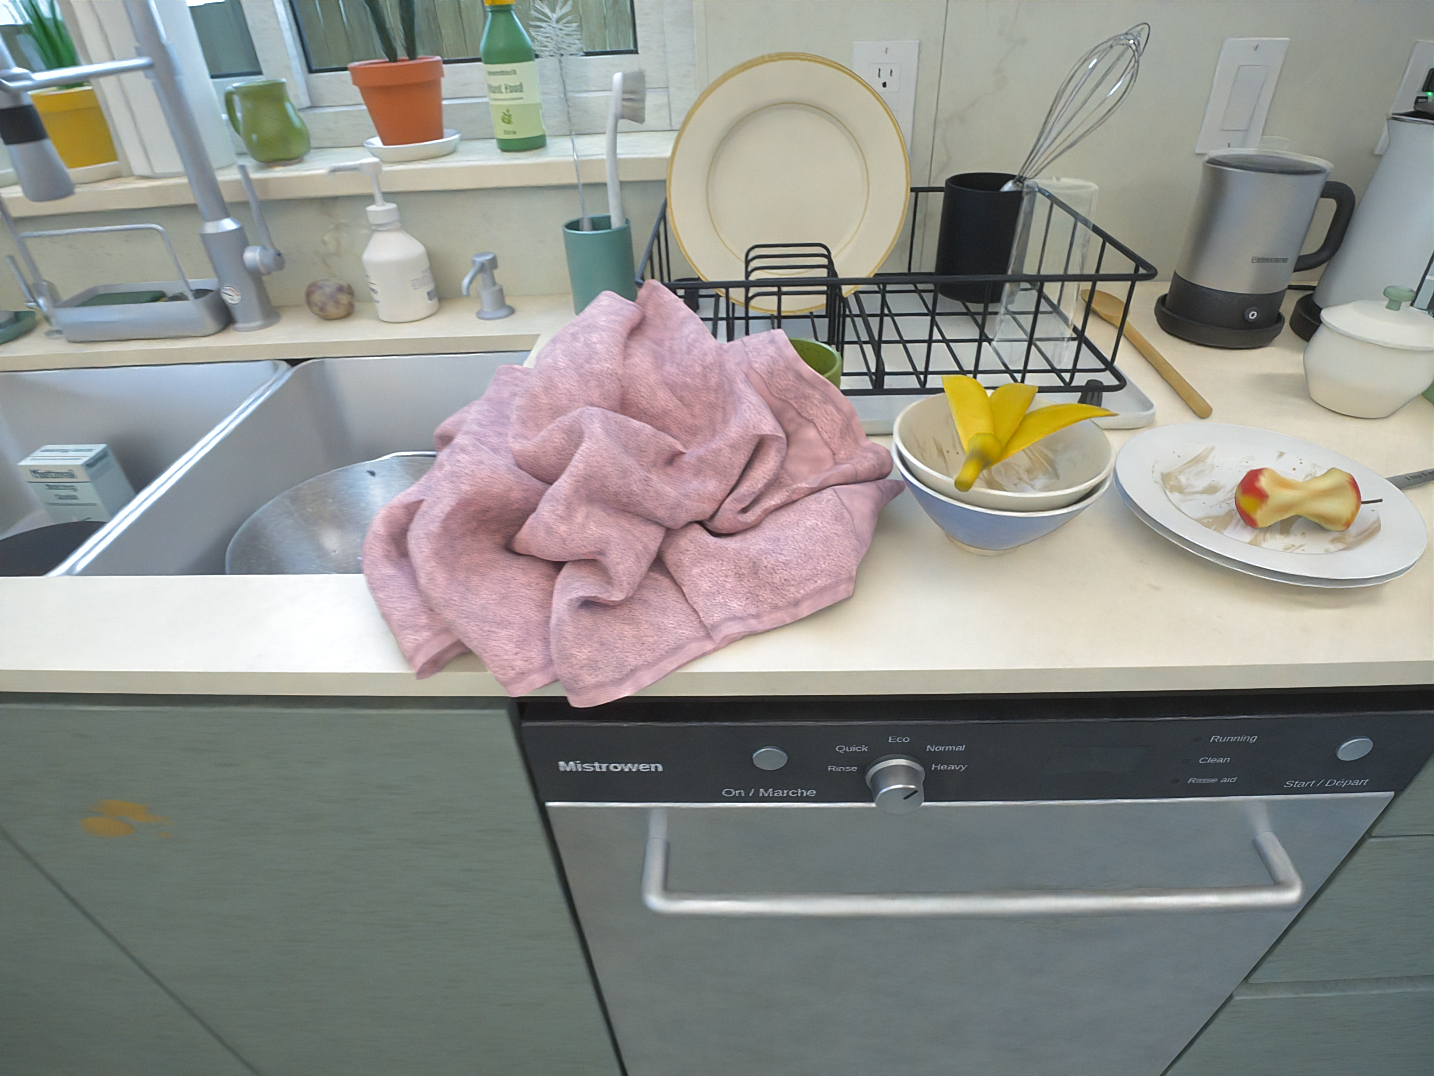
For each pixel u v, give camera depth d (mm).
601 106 962
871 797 513
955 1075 811
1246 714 462
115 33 796
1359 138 821
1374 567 440
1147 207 874
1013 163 852
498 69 844
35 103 838
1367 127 814
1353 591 460
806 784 506
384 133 873
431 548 428
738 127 701
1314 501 475
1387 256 685
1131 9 760
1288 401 663
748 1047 773
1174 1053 771
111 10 784
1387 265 686
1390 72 781
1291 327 791
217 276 866
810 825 535
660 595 455
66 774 529
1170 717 464
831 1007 711
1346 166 838
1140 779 497
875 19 775
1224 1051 768
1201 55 781
